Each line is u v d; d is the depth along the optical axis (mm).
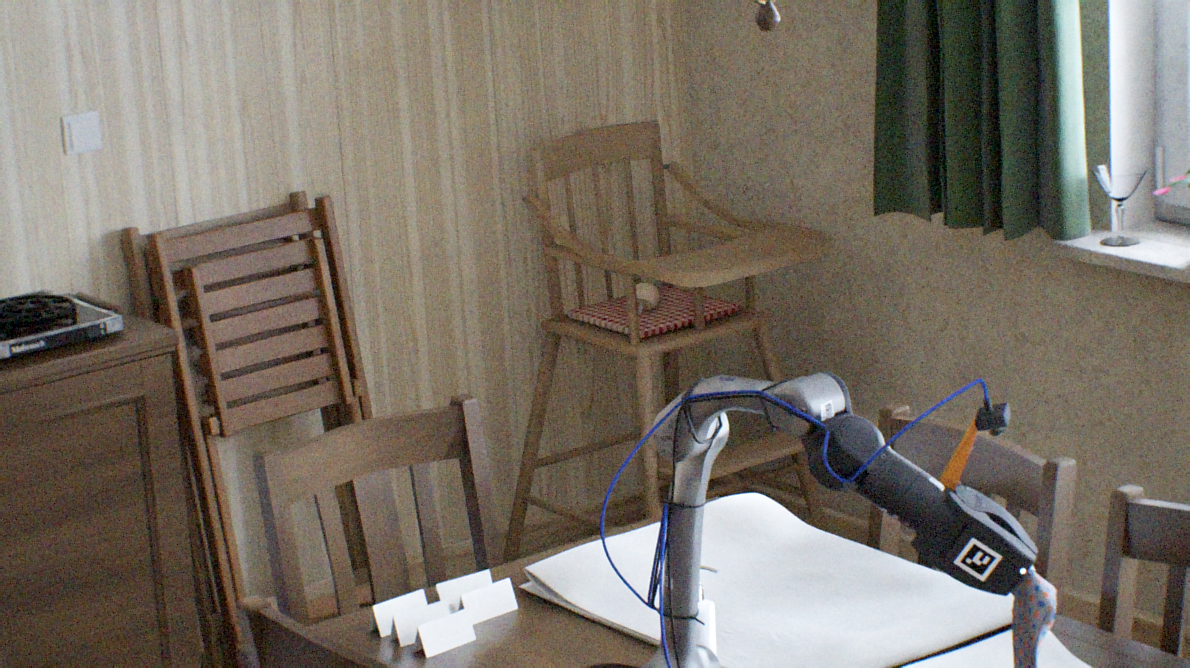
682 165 7035
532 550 6938
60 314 5706
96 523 5761
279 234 6278
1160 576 6138
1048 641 4105
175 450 5829
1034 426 6334
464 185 6663
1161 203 6084
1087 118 6028
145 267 6138
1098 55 5969
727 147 6940
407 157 6557
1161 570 6132
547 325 6627
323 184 6437
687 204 7066
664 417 3682
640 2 6873
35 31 5963
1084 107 6028
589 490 7040
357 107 6455
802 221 6785
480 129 6663
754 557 4583
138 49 6109
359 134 6470
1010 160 5914
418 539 6762
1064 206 5900
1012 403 6372
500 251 6757
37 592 5710
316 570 6607
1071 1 5806
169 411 5805
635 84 6907
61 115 6030
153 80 6142
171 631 5898
